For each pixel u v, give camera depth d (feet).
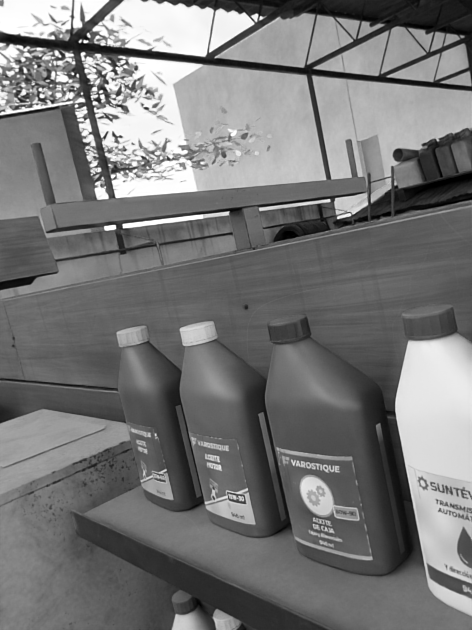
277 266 2.185
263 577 1.707
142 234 17.956
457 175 20.905
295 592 1.603
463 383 1.255
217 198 2.237
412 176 22.129
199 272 2.543
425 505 1.391
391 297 1.849
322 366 1.605
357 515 1.575
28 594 2.622
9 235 5.141
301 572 1.693
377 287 1.878
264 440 1.918
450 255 1.668
